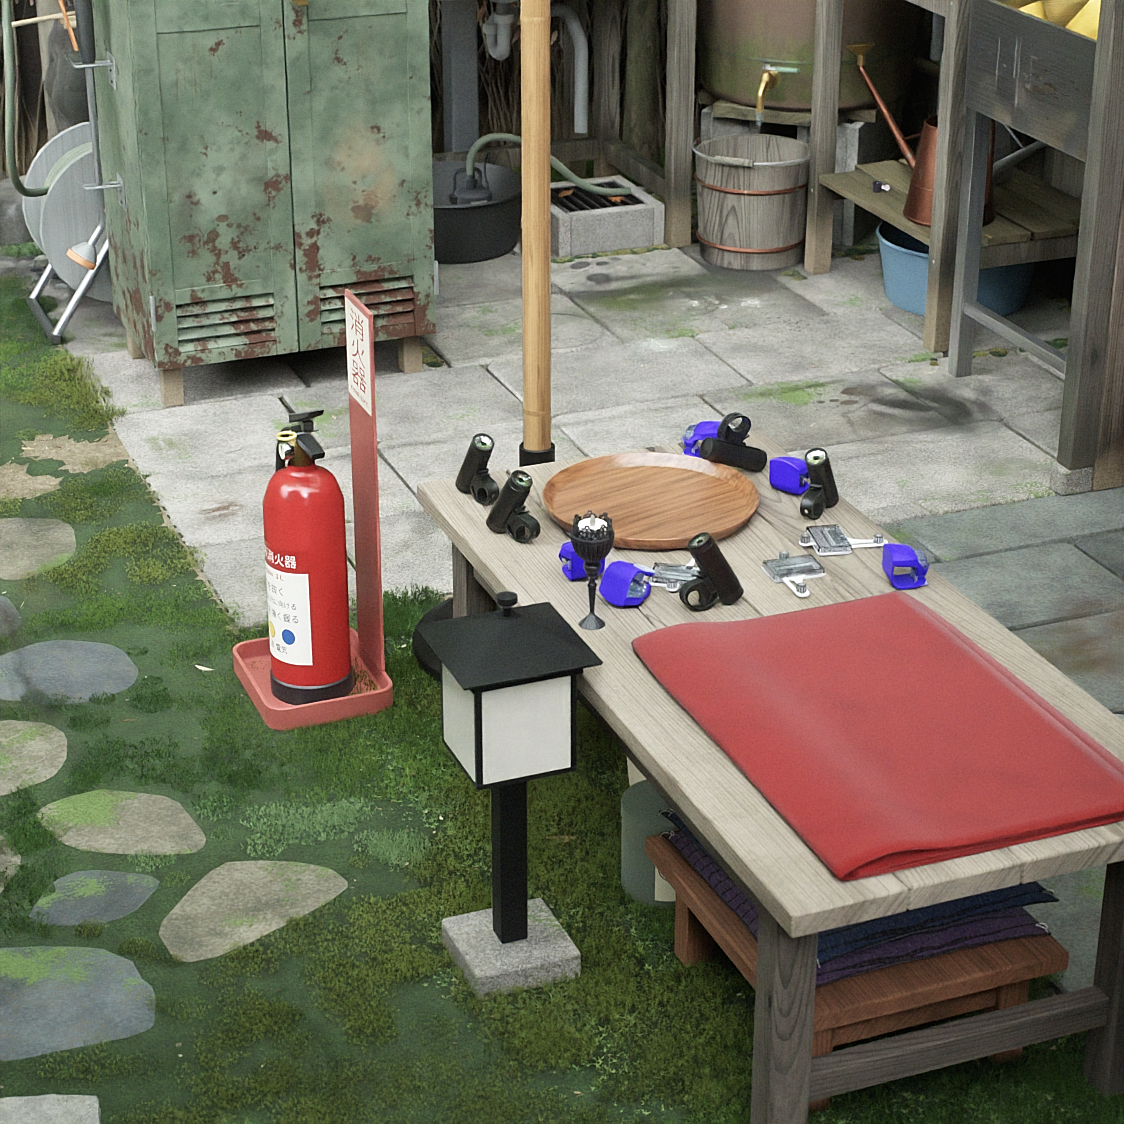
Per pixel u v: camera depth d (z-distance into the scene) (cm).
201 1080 288.9
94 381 497.2
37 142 624.0
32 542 426.0
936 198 500.4
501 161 599.6
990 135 497.8
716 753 275.5
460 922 312.2
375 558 367.0
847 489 447.8
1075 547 427.2
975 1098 284.8
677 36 554.6
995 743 274.7
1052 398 489.1
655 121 622.4
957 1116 283.0
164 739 363.2
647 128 621.3
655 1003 303.1
